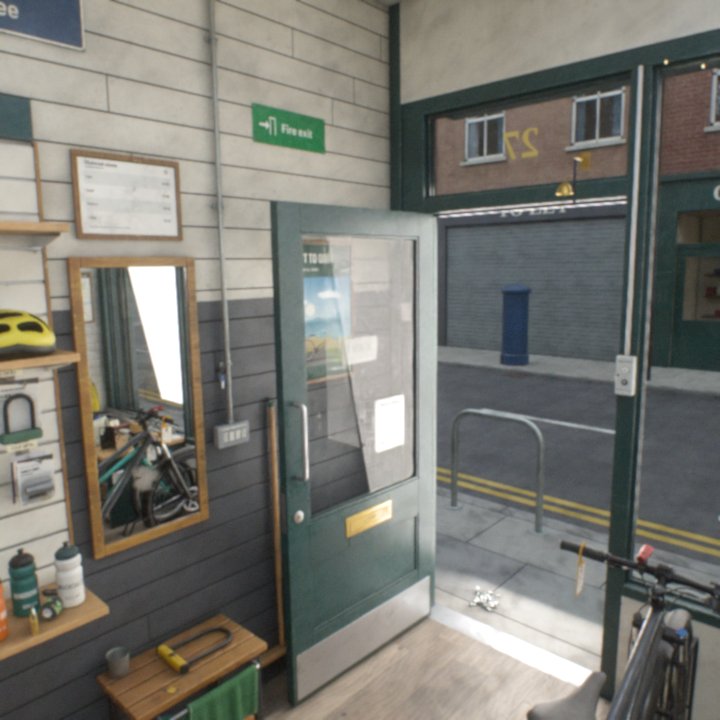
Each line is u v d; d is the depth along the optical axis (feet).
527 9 7.754
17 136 5.498
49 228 5.121
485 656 9.163
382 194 9.555
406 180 9.474
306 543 7.970
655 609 5.482
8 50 5.454
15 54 5.515
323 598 8.364
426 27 8.835
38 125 5.714
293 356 7.497
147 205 6.596
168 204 6.784
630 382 7.369
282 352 7.364
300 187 8.263
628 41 6.971
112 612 6.754
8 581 5.832
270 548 8.469
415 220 8.952
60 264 5.994
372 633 9.159
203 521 7.573
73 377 6.196
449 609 10.446
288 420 7.539
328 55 8.422
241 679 6.734
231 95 7.299
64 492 6.171
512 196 8.270
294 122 8.065
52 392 5.992
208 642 7.215
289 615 7.923
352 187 9.030
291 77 7.964
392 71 9.358
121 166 6.335
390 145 9.564
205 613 7.724
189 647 7.120
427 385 9.560
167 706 6.220
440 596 10.876
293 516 7.756
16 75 5.526
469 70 8.442
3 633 5.166
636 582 7.825
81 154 5.993
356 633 8.885
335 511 8.332
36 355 5.325
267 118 7.725
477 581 11.373
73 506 6.315
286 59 7.873
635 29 6.902
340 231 7.869
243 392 7.863
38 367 5.870
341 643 8.664
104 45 6.103
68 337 6.119
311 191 8.422
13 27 5.436
